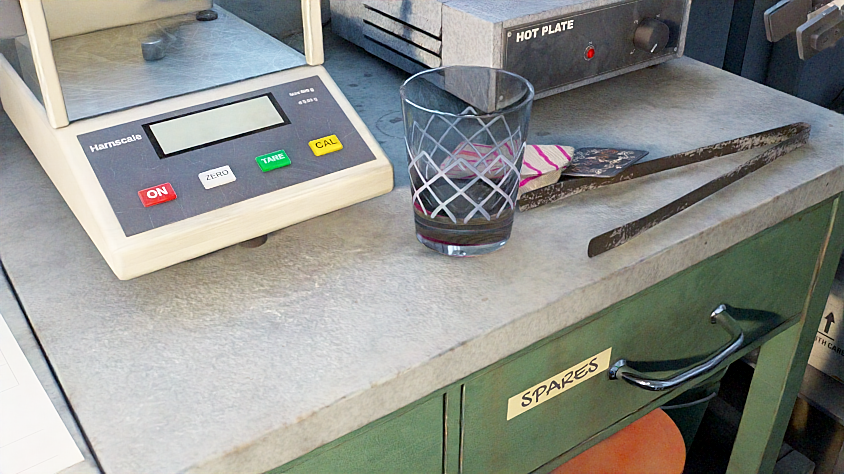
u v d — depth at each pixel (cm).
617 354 67.6
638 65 86.8
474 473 63.1
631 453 99.9
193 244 54.6
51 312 54.2
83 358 50.3
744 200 66.3
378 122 79.0
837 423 163.4
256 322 53.3
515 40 75.1
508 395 61.1
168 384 48.4
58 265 58.8
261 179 57.7
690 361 75.8
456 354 51.6
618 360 67.8
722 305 74.1
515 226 63.1
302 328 52.8
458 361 52.0
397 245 60.9
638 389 72.3
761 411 94.9
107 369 49.5
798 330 87.3
